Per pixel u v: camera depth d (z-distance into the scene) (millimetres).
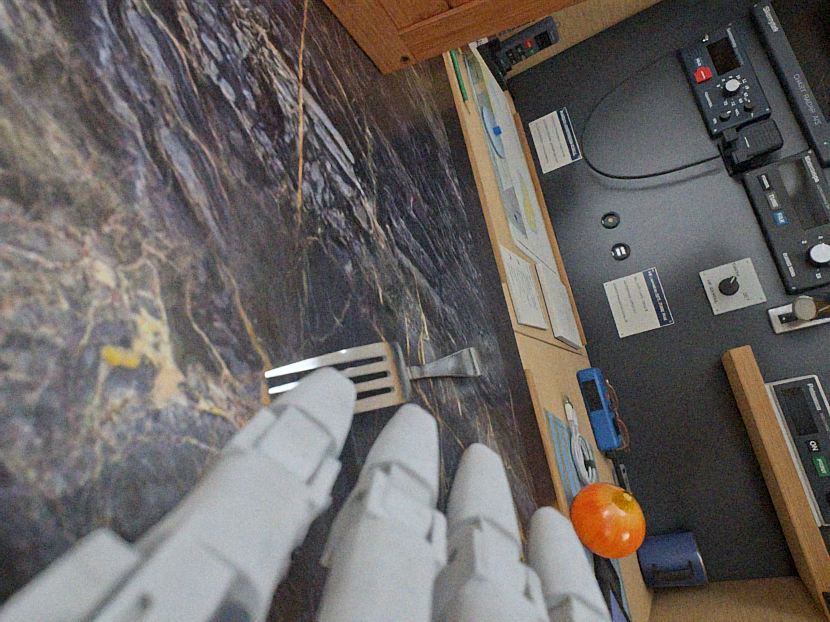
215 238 172
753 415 740
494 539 92
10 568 98
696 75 998
